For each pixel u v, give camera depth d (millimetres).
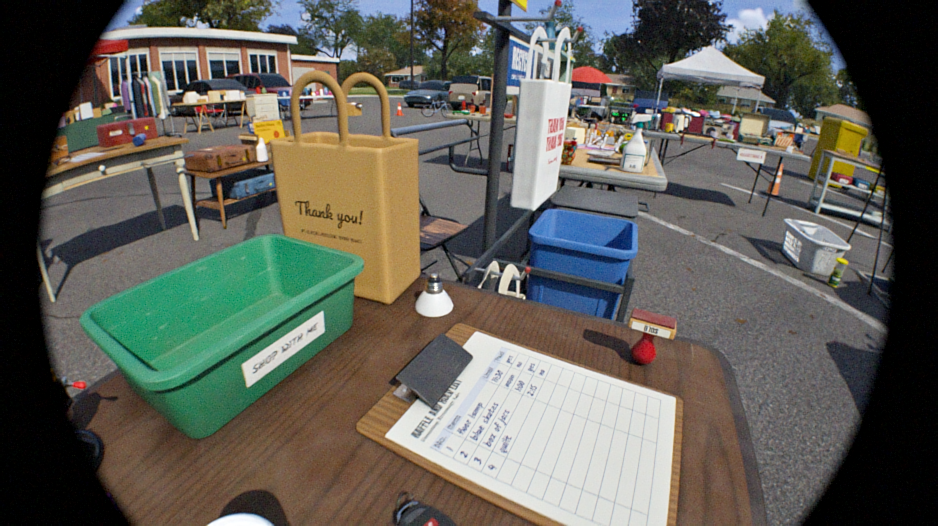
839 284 2389
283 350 423
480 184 4497
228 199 2977
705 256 2747
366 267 589
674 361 501
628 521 296
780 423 1273
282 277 600
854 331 1830
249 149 2990
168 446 338
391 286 595
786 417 1298
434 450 360
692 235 3163
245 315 550
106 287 1956
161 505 279
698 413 414
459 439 373
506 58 779
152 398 347
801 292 2260
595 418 403
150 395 345
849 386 1421
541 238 1136
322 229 588
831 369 1543
